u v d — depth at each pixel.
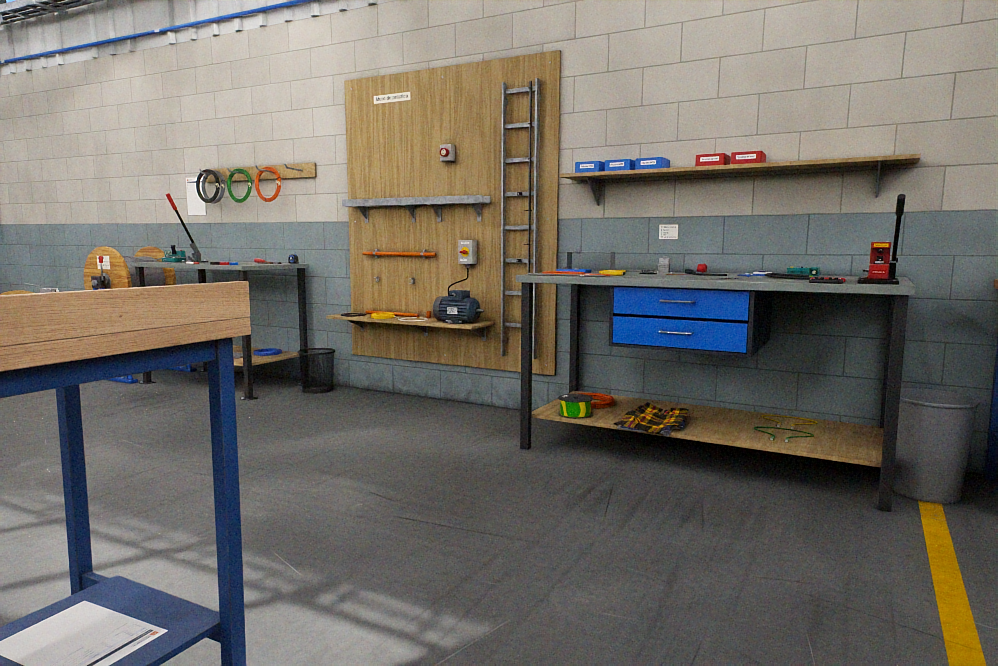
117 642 1.512
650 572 2.206
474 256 4.270
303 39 4.791
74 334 1.182
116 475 3.113
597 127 3.841
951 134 3.071
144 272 5.287
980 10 2.978
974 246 3.078
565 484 2.989
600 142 3.842
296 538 2.450
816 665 1.741
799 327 3.457
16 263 6.888
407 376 4.700
